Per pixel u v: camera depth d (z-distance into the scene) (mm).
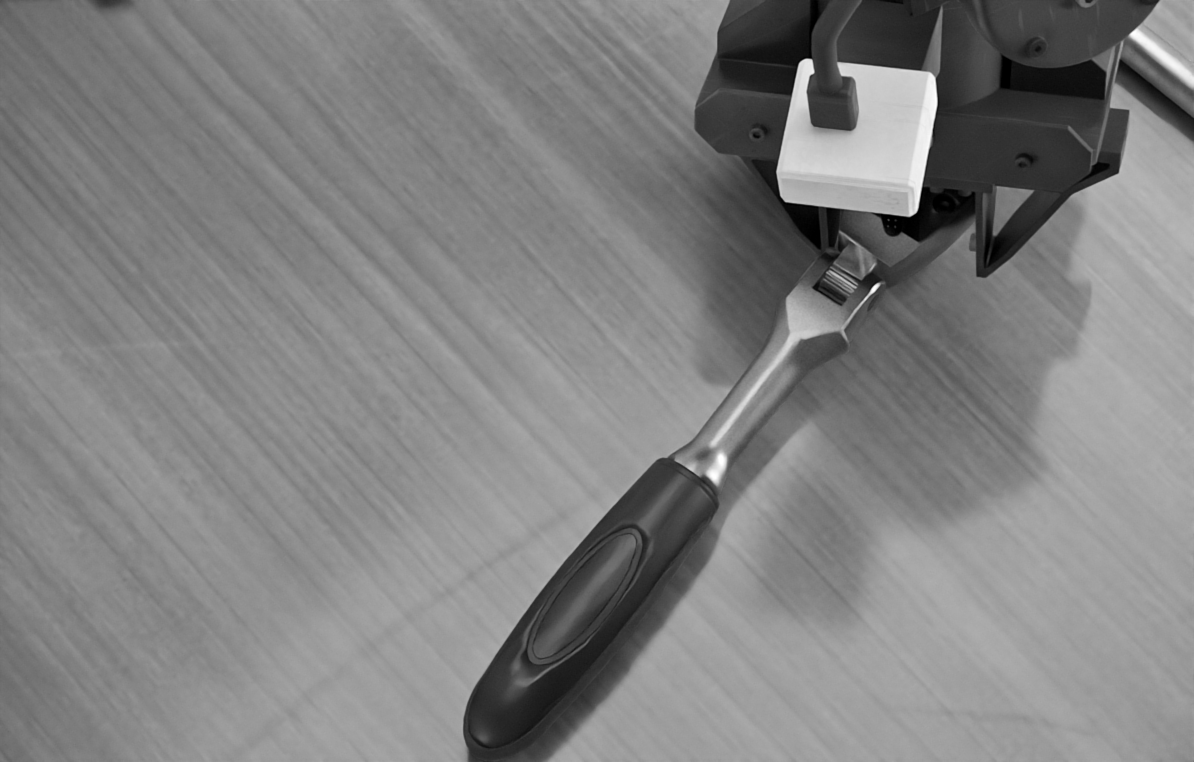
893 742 1006
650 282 1069
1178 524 1032
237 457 1048
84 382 1059
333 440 1049
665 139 1090
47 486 1045
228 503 1041
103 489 1044
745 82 1008
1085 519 1033
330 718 1013
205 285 1072
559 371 1057
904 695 1012
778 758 1004
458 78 1101
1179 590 1023
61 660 1022
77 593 1030
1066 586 1025
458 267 1073
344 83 1101
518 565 1031
